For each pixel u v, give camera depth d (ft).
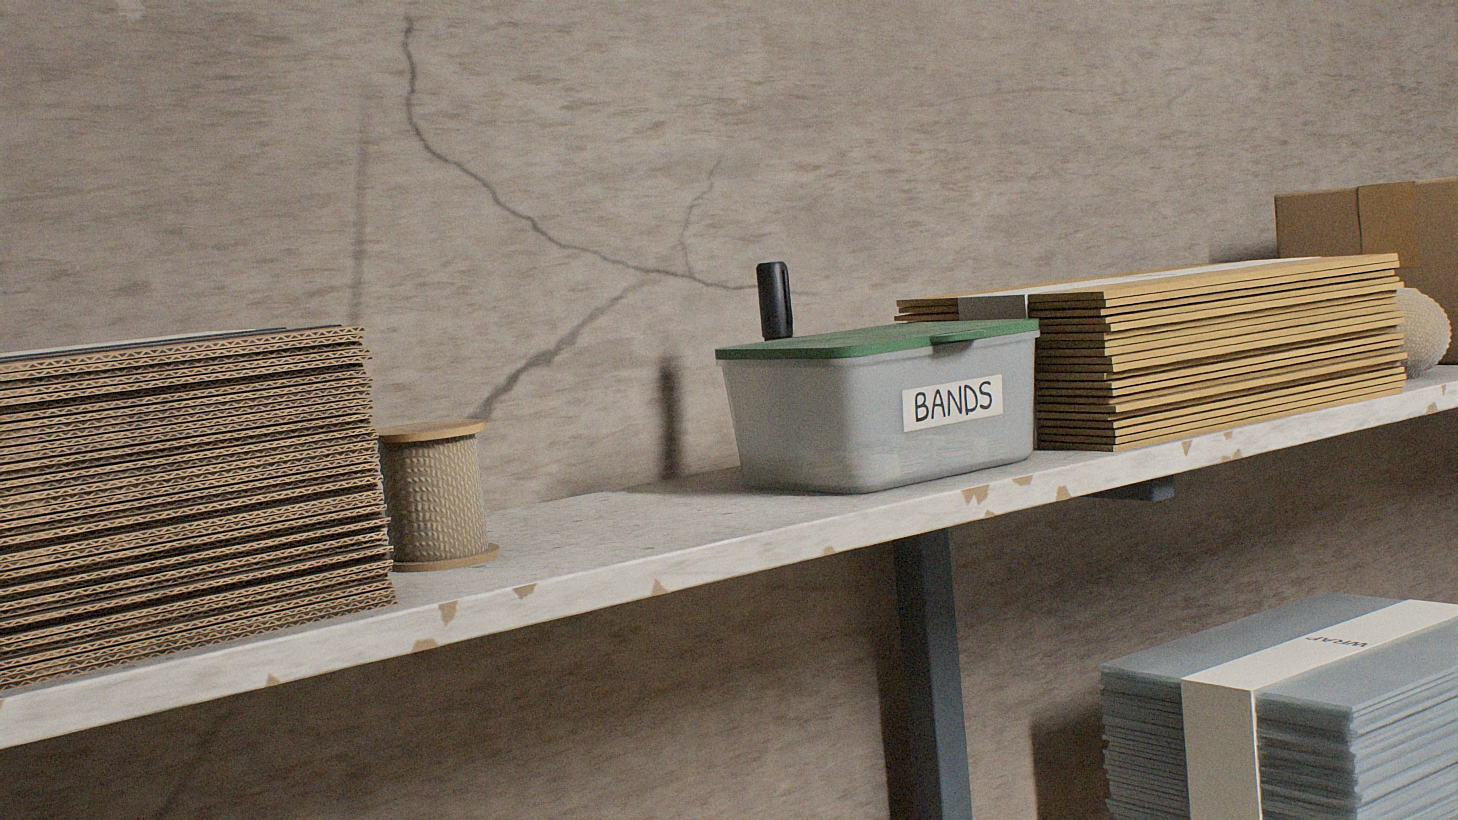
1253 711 4.069
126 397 2.324
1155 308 3.628
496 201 3.661
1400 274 4.596
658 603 3.923
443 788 3.604
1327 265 3.860
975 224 4.507
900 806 4.376
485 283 3.648
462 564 2.837
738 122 4.041
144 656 2.336
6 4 3.067
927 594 4.170
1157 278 3.827
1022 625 4.632
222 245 3.307
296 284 3.397
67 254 3.135
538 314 3.726
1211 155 5.082
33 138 3.097
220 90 3.301
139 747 3.225
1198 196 5.049
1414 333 4.215
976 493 3.208
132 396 2.329
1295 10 5.316
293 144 3.389
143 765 3.230
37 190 3.102
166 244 3.243
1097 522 4.806
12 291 3.079
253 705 3.356
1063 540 4.724
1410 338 4.218
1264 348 3.758
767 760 4.118
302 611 2.464
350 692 3.477
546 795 3.754
